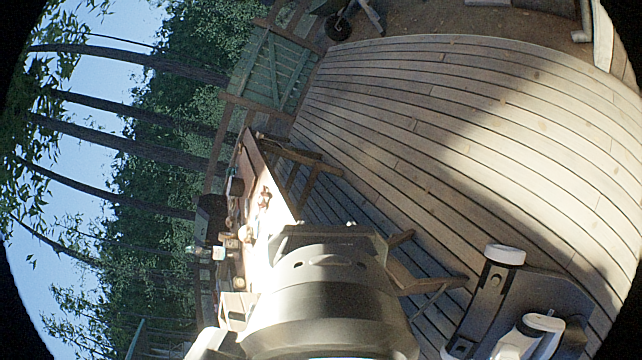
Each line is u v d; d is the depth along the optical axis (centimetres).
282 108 268.9
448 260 84.9
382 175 136.2
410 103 126.9
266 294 8.8
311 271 9.2
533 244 50.7
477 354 41.9
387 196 128.8
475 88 87.1
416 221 107.1
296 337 5.5
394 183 126.4
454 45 98.9
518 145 65.1
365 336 5.5
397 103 136.4
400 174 126.9
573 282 23.0
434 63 112.5
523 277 41.9
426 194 105.7
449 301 76.2
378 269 10.9
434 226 97.0
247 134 164.0
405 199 116.8
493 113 77.8
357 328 5.6
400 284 52.1
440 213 96.0
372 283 8.6
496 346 22.2
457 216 87.4
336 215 166.9
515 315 37.8
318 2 201.7
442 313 76.6
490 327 43.6
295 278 8.9
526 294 37.9
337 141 188.2
